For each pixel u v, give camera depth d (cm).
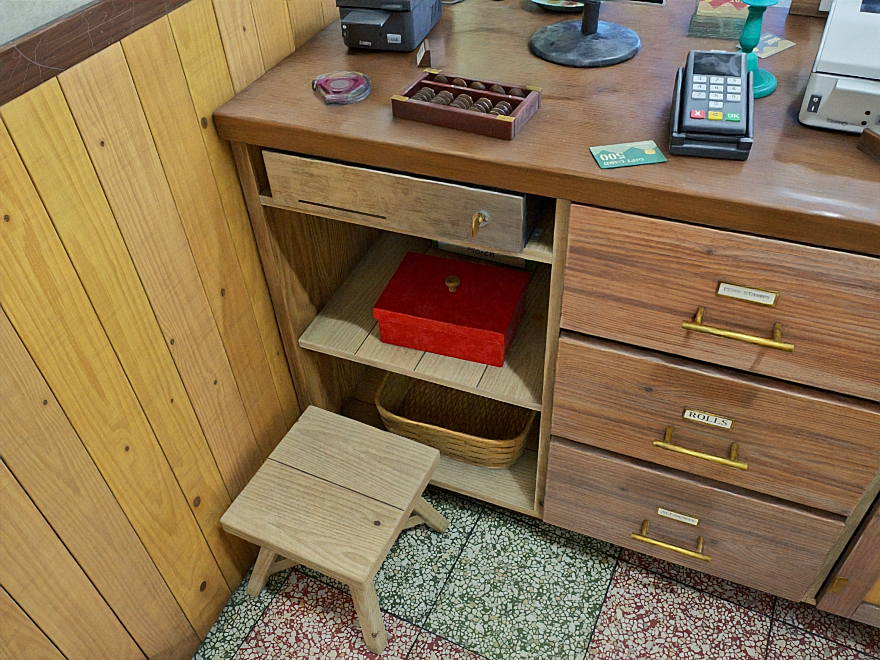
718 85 93.8
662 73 111.4
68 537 101.1
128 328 102.8
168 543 123.4
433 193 102.4
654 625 140.0
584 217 95.4
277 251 127.7
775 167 90.3
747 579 131.6
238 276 124.7
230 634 142.1
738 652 135.6
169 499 120.8
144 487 114.1
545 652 137.0
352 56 121.1
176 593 129.0
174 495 121.9
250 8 111.6
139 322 104.6
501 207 99.6
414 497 133.6
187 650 136.6
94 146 90.1
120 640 117.2
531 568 149.7
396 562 152.0
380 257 160.2
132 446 109.3
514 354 136.4
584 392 116.5
